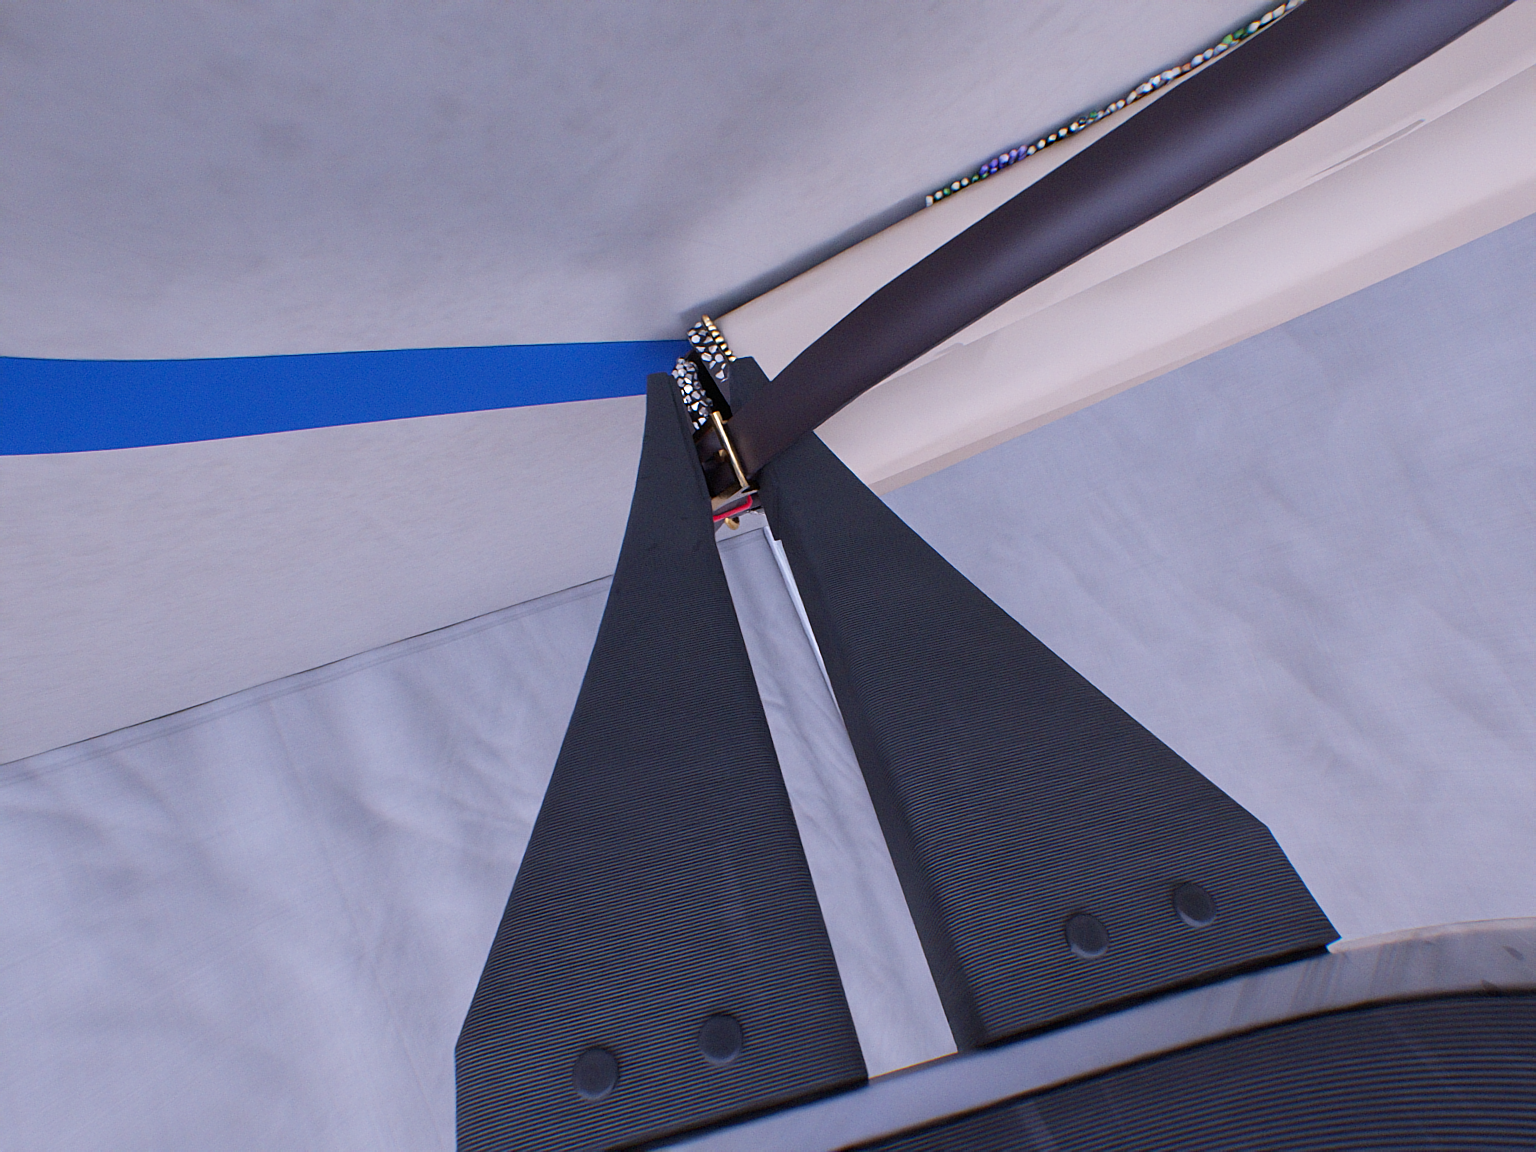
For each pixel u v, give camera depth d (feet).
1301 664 2.215
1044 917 0.289
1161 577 2.389
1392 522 2.002
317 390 0.563
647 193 0.490
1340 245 0.580
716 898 0.297
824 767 3.050
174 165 0.331
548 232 0.488
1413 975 0.292
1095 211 0.268
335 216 0.395
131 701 1.406
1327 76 0.234
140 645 1.054
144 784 1.666
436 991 1.929
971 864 0.302
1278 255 0.584
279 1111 1.675
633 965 0.283
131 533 0.678
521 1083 0.263
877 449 0.664
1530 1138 0.249
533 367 0.678
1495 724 1.994
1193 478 2.279
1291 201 0.579
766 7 0.374
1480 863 2.094
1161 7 0.524
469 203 0.429
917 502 2.833
